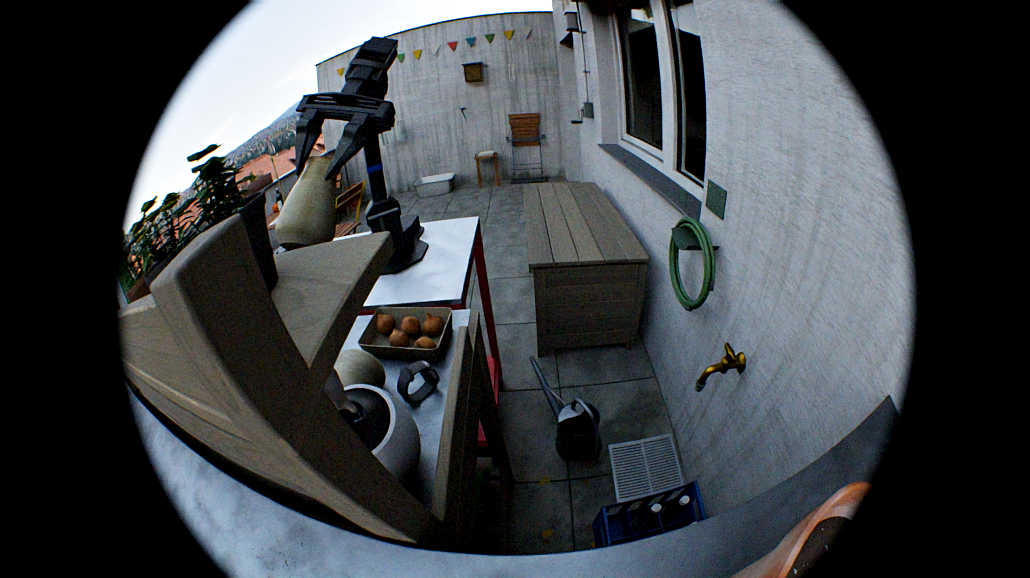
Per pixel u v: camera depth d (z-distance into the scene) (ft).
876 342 0.750
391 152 13.592
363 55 1.006
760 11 0.838
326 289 0.598
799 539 0.190
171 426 1.062
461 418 1.454
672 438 4.064
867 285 0.850
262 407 0.293
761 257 2.142
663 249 4.520
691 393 3.681
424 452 1.386
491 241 9.430
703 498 2.851
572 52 10.168
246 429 0.318
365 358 1.543
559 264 4.573
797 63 0.852
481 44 10.572
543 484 3.785
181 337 0.206
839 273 1.141
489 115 12.797
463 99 12.269
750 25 1.081
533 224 5.634
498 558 0.624
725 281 2.838
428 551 0.634
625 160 5.630
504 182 14.286
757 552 0.432
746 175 2.134
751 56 1.333
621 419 4.502
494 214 11.121
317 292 0.593
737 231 2.491
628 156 5.959
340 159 1.057
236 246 0.266
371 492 0.531
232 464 0.890
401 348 1.797
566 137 12.644
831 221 1.152
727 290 2.809
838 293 1.165
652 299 5.188
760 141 1.762
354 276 0.627
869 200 0.708
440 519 0.938
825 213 1.202
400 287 2.570
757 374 2.229
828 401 1.185
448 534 0.944
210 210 0.465
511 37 10.378
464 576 0.573
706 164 2.826
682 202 2.848
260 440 0.332
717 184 2.700
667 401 4.514
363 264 0.667
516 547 3.040
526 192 7.108
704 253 2.824
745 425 2.319
